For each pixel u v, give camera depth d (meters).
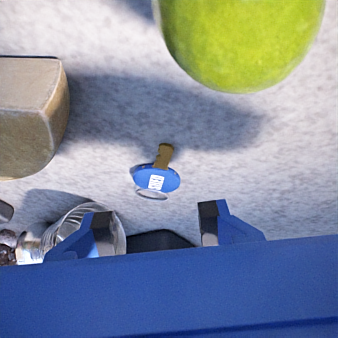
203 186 0.235
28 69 0.150
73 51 0.150
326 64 0.141
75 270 0.131
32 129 0.151
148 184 0.232
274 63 0.086
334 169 0.201
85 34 0.142
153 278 0.124
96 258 0.137
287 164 0.202
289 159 0.198
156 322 0.108
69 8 0.133
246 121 0.175
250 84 0.095
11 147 0.166
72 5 0.132
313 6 0.078
